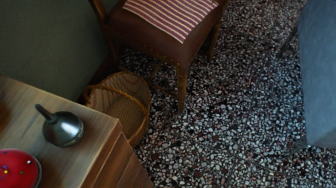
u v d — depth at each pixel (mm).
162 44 839
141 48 911
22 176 293
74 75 1045
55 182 329
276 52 1519
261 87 1390
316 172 1215
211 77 1372
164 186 1088
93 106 1075
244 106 1321
